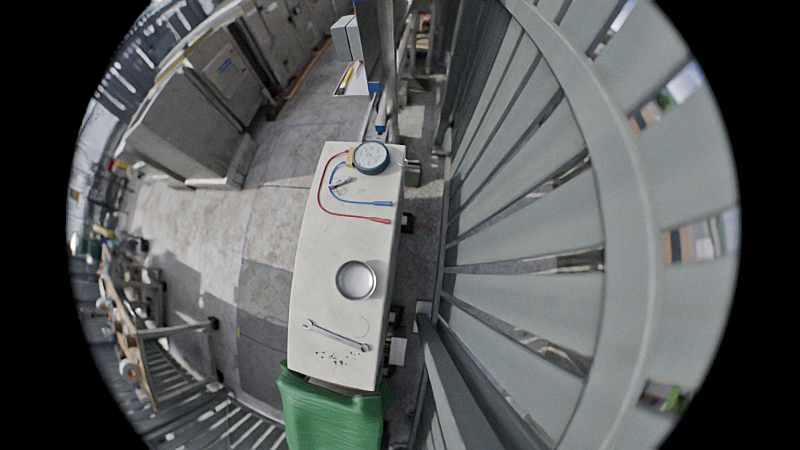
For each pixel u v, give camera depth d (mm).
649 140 69
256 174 1332
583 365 326
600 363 82
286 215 1254
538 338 1064
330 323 509
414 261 1192
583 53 114
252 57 968
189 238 1207
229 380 936
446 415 243
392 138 912
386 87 600
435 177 1313
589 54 114
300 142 1388
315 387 491
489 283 417
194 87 594
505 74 384
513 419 180
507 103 373
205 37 445
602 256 764
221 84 772
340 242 561
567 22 115
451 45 1285
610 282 99
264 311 1096
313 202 588
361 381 469
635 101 72
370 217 566
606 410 51
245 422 680
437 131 1193
